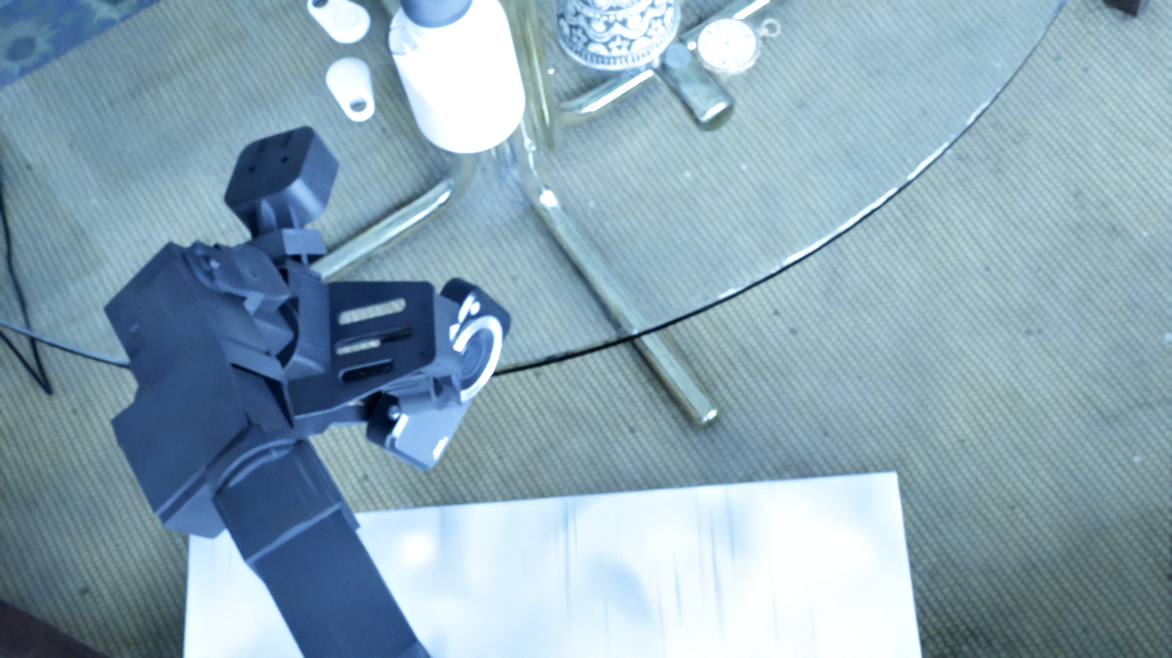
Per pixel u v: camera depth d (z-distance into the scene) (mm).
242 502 650
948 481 1742
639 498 1069
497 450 1805
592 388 1824
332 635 618
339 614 622
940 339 1807
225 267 723
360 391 789
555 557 1058
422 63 1034
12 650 1349
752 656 1021
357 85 1127
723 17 1127
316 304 800
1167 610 1666
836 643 1019
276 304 765
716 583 1042
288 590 630
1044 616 1676
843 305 1834
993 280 1829
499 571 1058
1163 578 1680
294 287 785
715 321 1842
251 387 686
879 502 1052
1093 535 1704
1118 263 1823
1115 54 1927
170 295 695
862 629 1021
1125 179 1862
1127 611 1670
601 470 1784
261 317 753
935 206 1871
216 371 671
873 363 1803
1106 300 1807
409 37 1042
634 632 1034
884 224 1869
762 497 1061
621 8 1072
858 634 1020
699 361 1824
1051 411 1762
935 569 1706
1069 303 1810
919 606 1692
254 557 638
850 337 1818
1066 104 1907
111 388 1881
